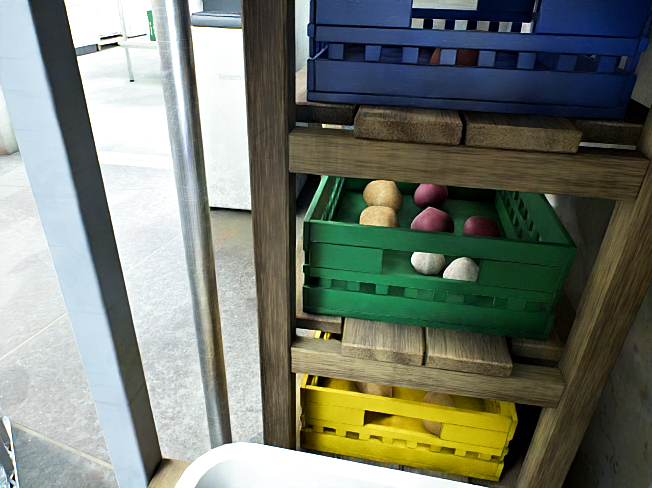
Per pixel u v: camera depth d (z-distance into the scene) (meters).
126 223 1.546
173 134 0.415
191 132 0.415
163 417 0.874
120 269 0.402
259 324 0.566
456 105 0.459
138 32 5.426
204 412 0.887
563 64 0.430
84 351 0.412
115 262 0.394
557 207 0.914
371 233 0.540
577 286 0.784
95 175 0.355
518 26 0.763
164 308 1.159
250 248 1.425
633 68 0.426
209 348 0.532
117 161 2.051
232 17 1.320
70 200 0.338
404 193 0.926
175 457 0.803
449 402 0.759
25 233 1.469
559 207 0.904
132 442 0.464
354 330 0.582
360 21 0.436
